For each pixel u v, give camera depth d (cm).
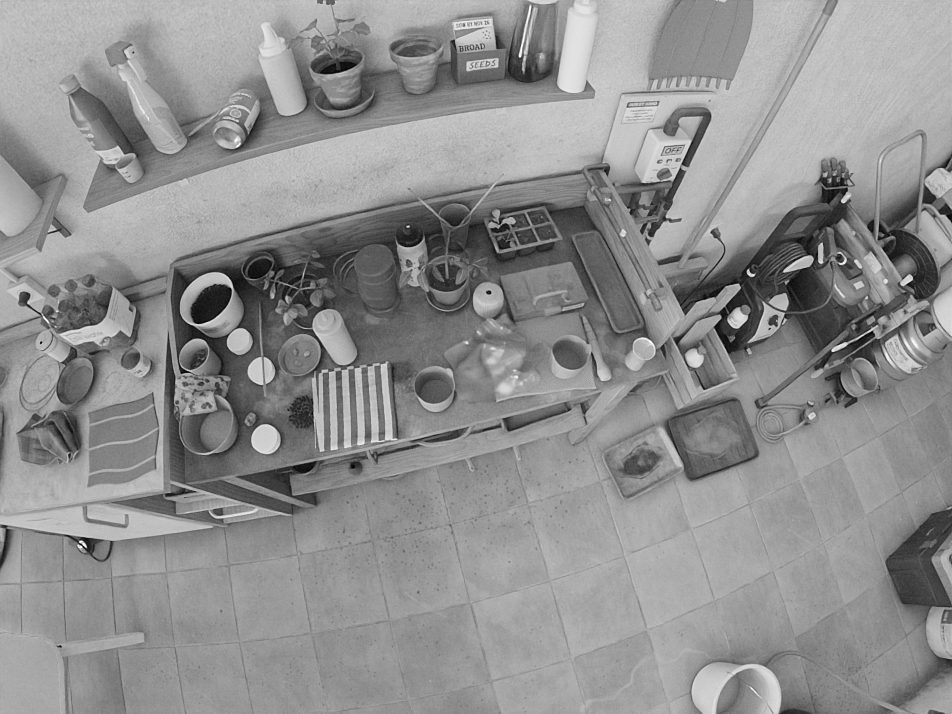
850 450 176.4
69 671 132.7
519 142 108.0
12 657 93.6
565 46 70.0
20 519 99.4
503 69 77.1
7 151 64.8
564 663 144.4
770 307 169.4
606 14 79.1
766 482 172.7
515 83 78.6
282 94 70.8
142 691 133.0
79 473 90.1
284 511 163.3
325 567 162.0
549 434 155.7
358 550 165.3
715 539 163.1
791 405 187.4
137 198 89.2
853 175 151.1
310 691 139.2
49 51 53.6
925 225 158.2
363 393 104.2
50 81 58.0
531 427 156.9
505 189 117.2
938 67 98.5
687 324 176.9
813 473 172.8
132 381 101.8
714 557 159.8
